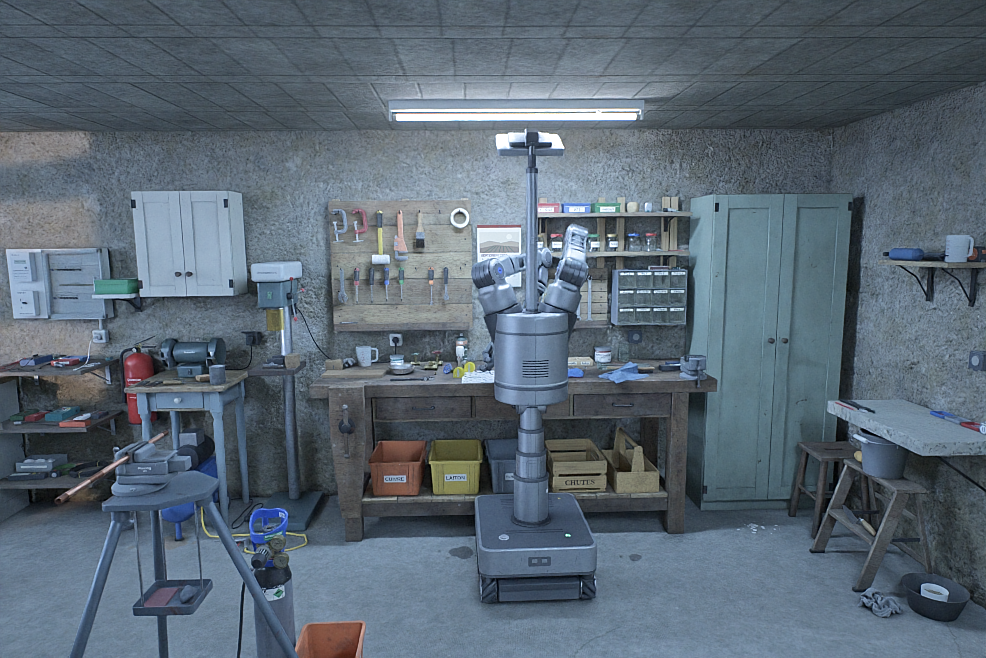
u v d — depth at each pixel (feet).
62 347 13.025
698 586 9.953
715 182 13.002
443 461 11.581
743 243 11.879
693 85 9.222
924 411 10.093
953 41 7.272
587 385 11.280
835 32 6.917
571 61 7.936
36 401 13.173
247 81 8.762
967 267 8.974
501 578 9.448
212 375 11.699
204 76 8.481
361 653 7.915
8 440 12.758
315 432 13.437
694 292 12.827
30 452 13.295
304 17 6.308
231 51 7.396
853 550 11.058
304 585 10.089
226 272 12.121
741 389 12.274
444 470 11.644
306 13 6.200
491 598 9.387
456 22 6.492
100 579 5.703
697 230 12.614
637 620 9.076
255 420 13.390
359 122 11.802
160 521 6.475
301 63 7.913
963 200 9.554
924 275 10.389
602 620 9.084
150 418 12.824
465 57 7.722
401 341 13.066
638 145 12.828
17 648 8.574
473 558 10.902
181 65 7.952
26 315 12.666
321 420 13.411
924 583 9.558
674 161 12.923
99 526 12.281
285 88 9.175
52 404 13.188
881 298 11.486
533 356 9.343
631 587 9.943
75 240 12.762
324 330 13.145
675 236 13.002
